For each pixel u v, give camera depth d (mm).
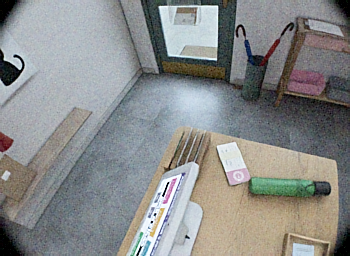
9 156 1166
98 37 1722
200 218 507
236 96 2055
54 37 1303
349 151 1447
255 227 479
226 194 548
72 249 1288
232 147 634
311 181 486
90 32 1616
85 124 1832
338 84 1609
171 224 306
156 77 2489
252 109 1906
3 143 988
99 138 1955
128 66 2280
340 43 1151
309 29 1202
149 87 2375
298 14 1343
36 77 1253
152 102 2189
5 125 1106
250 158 609
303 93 1663
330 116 1706
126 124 2026
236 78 2115
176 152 623
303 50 1557
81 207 1500
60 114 1530
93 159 1795
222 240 472
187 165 392
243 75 2045
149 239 352
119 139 1907
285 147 1583
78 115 1583
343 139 1529
